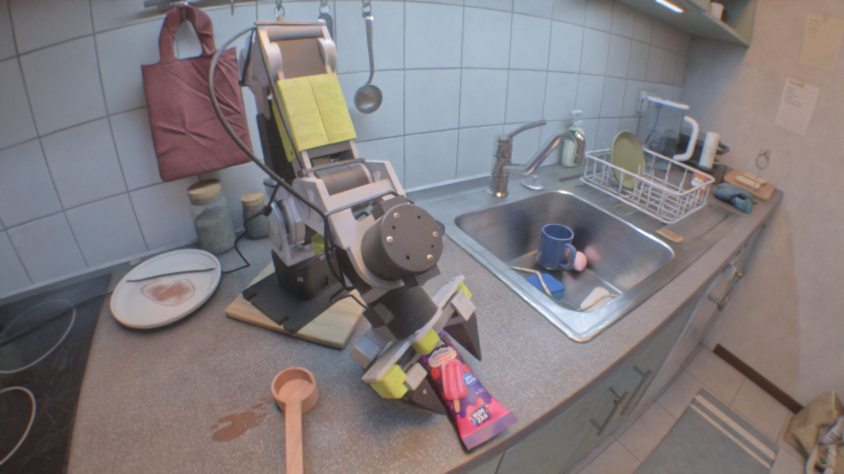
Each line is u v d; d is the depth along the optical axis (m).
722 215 0.842
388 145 0.802
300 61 0.335
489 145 0.949
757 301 1.260
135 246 0.595
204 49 0.472
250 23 0.538
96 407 0.312
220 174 0.638
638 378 0.812
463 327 0.396
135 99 0.488
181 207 0.620
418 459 0.322
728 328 1.415
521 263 0.915
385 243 0.272
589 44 0.964
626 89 1.153
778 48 0.926
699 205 0.836
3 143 0.366
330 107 0.348
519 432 0.354
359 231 0.314
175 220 0.624
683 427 1.156
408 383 0.318
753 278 1.269
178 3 0.454
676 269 0.601
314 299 0.501
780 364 1.160
